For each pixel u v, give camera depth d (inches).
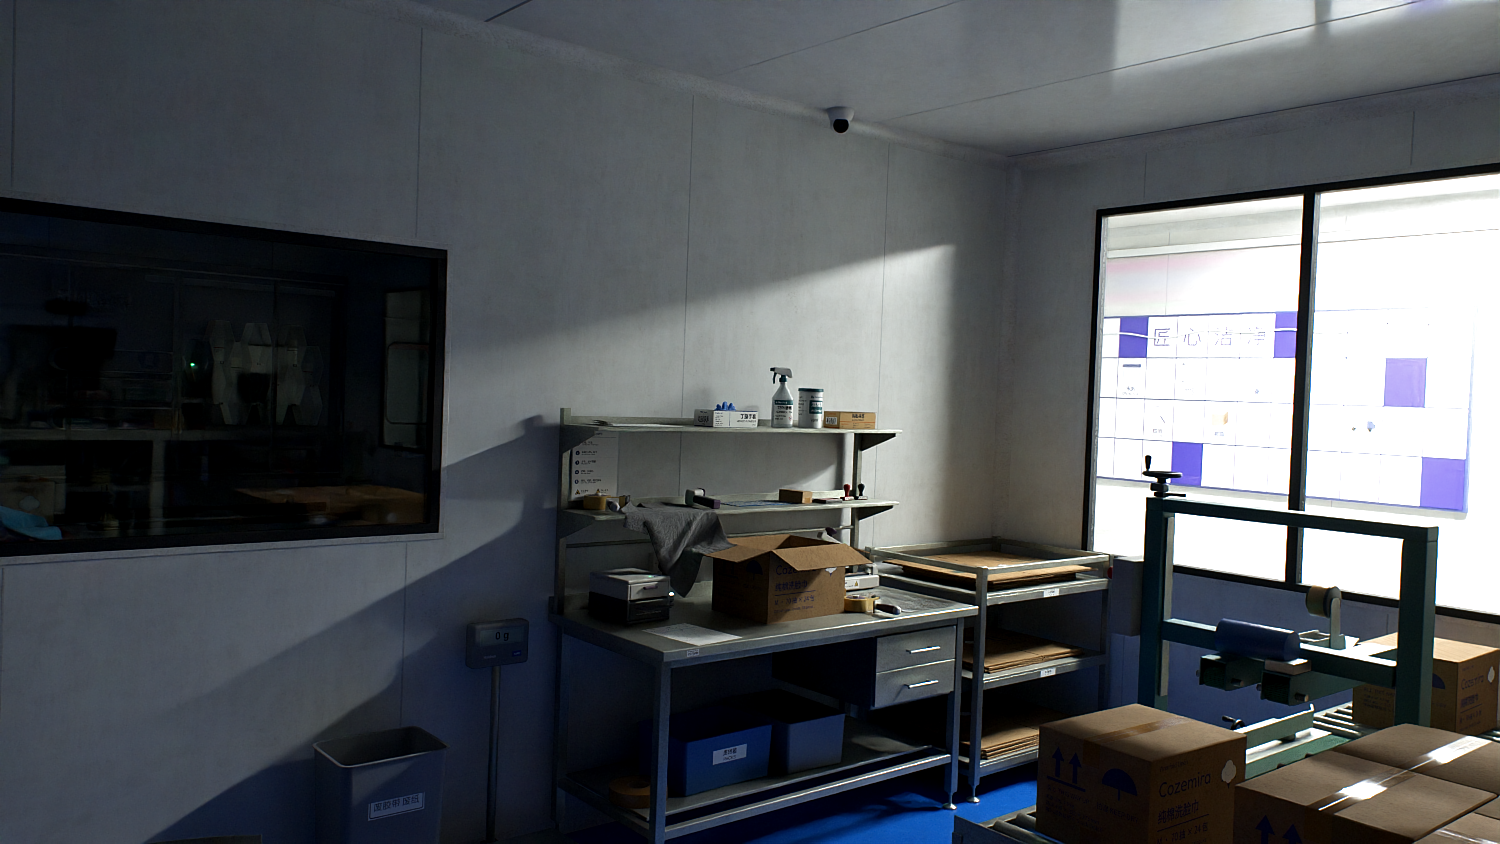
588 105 169.87
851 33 155.73
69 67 127.53
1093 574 219.13
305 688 146.72
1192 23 147.12
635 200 175.87
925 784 198.59
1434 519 257.05
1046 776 112.80
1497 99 168.78
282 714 145.03
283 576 144.36
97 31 129.11
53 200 126.89
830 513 205.43
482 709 162.80
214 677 139.68
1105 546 320.66
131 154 131.68
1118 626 142.43
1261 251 287.93
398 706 154.78
